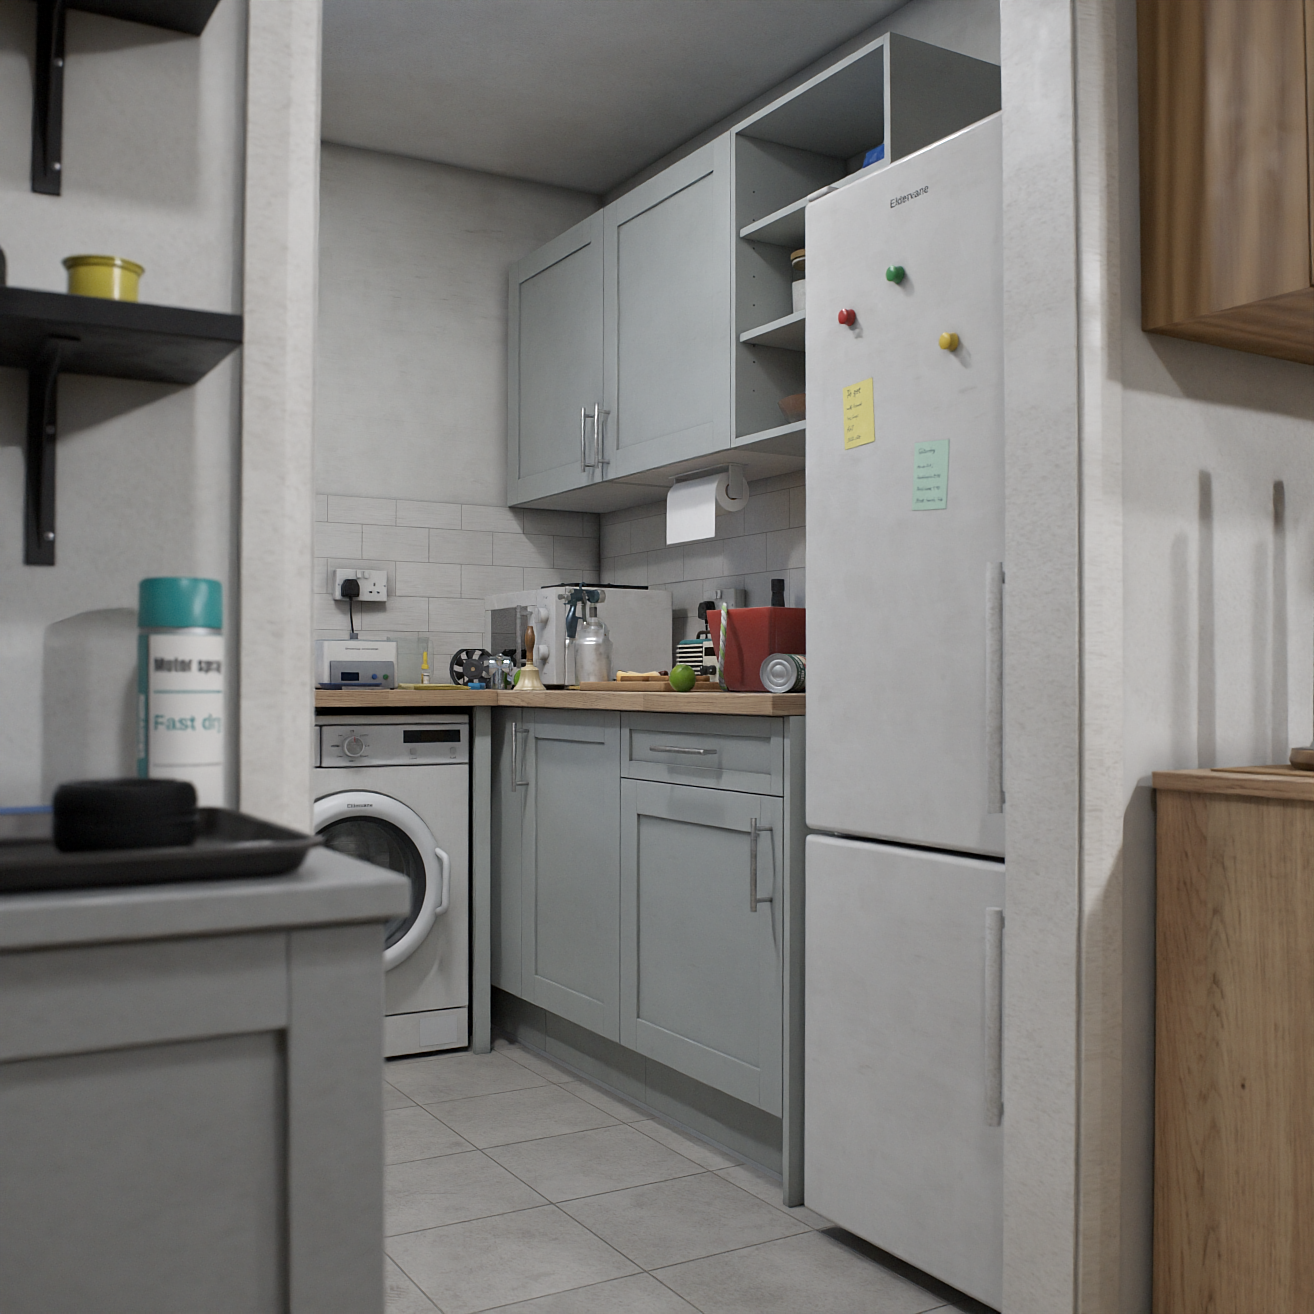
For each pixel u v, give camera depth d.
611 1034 3.011
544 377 3.918
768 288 3.112
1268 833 1.596
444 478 4.045
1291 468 1.908
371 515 3.922
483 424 4.108
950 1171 2.020
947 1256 2.023
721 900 2.653
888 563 2.155
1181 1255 1.691
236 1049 0.747
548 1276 2.153
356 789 3.337
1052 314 1.725
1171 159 1.713
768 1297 2.080
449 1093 3.125
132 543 1.136
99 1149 0.710
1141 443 1.752
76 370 1.099
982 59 2.864
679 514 3.420
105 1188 0.711
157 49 1.147
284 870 0.775
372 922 0.778
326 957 0.764
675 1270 2.177
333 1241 0.764
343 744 3.305
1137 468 1.747
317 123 1.218
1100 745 1.691
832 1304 2.055
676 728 2.786
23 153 1.094
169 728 1.048
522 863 3.410
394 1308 2.037
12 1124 0.689
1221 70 1.648
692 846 2.745
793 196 3.150
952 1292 2.094
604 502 4.015
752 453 3.152
